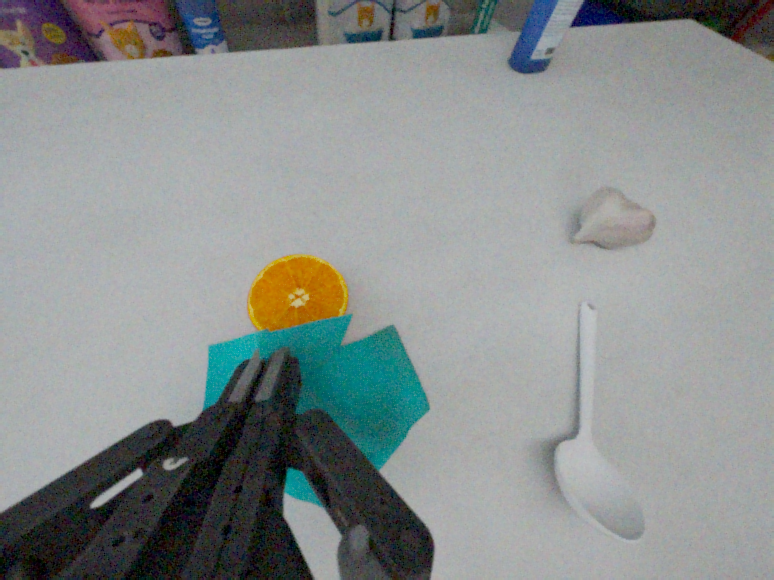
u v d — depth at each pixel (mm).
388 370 210
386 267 263
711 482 209
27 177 260
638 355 253
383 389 203
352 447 92
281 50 429
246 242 257
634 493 199
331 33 791
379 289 251
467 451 198
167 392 191
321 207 288
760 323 289
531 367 234
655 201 367
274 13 971
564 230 318
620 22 1190
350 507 76
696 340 269
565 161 384
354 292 246
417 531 71
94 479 81
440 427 203
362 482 82
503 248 294
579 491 191
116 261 232
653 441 218
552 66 529
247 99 359
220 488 75
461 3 1230
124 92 335
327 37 743
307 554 162
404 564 65
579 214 335
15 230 234
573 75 521
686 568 181
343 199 298
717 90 576
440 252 280
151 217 257
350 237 275
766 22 2200
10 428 172
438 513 179
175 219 259
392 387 202
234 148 314
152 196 268
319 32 732
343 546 74
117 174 275
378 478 83
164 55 648
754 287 314
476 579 166
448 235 292
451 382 220
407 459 191
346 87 403
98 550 63
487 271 276
